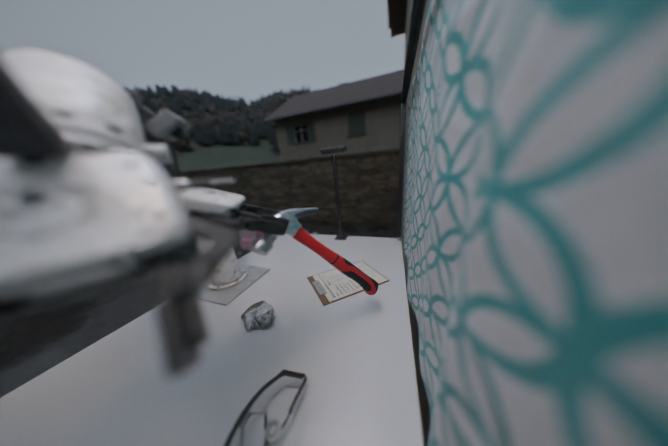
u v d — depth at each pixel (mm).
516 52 76
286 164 3500
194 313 92
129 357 381
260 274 655
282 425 241
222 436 253
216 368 345
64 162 100
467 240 123
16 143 85
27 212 80
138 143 143
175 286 93
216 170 4096
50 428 275
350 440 240
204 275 104
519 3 76
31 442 261
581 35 52
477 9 135
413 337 797
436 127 236
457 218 175
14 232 74
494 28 115
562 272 58
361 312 456
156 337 426
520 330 75
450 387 142
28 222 79
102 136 118
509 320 81
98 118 124
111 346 410
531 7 69
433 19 280
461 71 158
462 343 122
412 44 375
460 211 168
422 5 282
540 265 65
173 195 116
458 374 128
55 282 84
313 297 524
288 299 524
